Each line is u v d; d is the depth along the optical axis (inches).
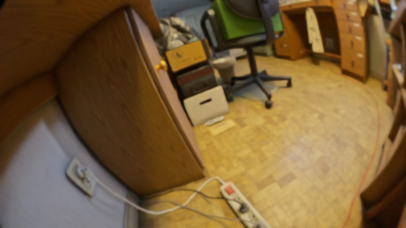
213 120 34.02
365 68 17.29
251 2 18.81
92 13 4.85
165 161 16.90
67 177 7.16
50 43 2.77
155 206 17.68
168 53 25.66
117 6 6.58
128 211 14.79
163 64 12.50
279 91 36.96
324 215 7.84
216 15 24.67
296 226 8.99
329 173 12.15
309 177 13.68
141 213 16.61
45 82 5.10
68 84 8.31
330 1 15.49
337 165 12.15
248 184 17.22
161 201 18.19
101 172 14.09
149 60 11.18
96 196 10.55
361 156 9.59
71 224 3.62
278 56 71.70
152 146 15.25
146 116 13.30
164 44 37.43
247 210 12.24
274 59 73.63
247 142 24.58
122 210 13.81
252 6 19.40
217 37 26.46
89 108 10.65
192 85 30.96
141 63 10.68
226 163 22.04
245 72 63.69
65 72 7.50
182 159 17.49
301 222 9.08
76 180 7.82
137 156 15.34
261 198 14.58
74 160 8.85
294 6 35.59
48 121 6.40
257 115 30.67
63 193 5.30
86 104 10.31
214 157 24.12
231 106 38.33
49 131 6.34
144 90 11.99
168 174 18.28
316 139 18.24
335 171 11.68
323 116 21.59
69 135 10.07
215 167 22.03
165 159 16.74
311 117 23.07
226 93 38.91
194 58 27.83
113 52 9.19
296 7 34.99
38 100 4.03
